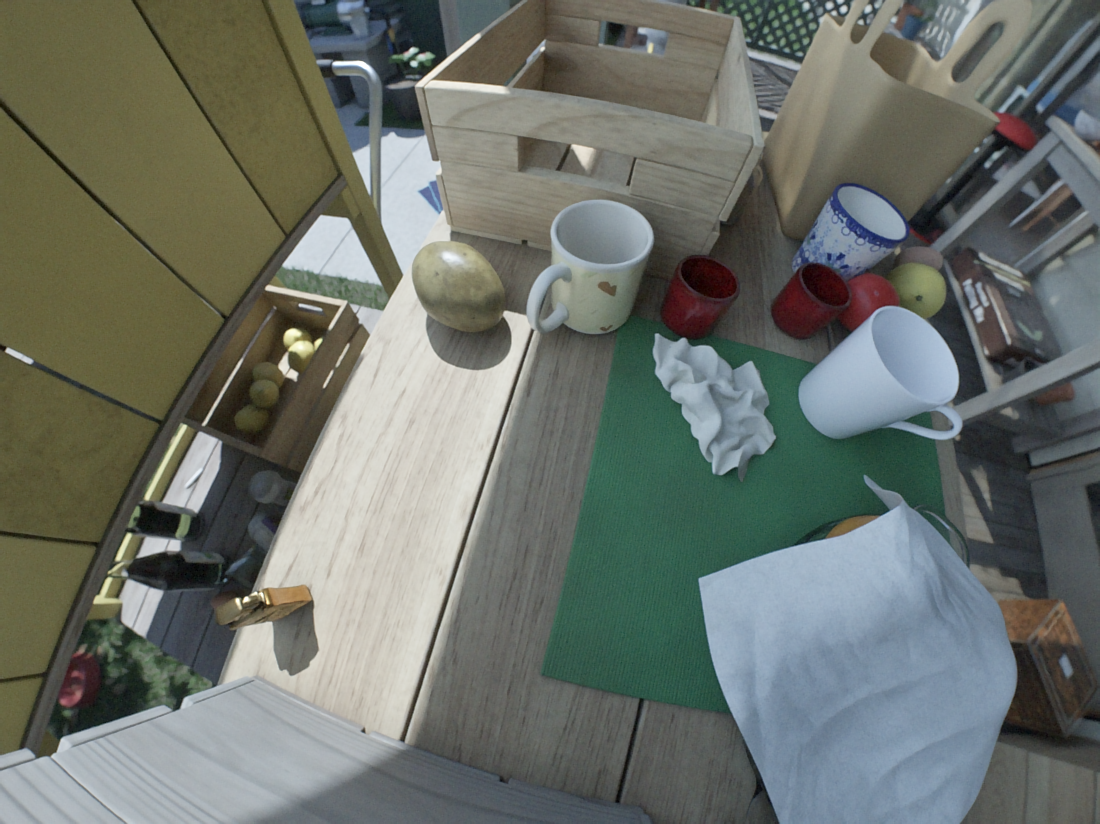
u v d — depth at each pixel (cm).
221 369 76.3
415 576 25.6
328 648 23.1
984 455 112.4
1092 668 64.5
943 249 126.4
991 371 104.4
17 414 20.6
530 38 42.4
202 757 12.5
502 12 45.1
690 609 24.3
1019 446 110.6
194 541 70.3
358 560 25.9
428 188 171.1
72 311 23.6
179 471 77.1
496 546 26.6
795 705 17.4
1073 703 56.8
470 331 32.3
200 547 69.9
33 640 21.8
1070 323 99.4
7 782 6.3
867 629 16.0
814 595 18.1
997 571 93.5
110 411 28.6
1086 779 39.4
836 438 29.5
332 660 22.8
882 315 24.5
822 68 33.0
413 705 22.6
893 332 25.6
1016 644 69.4
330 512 27.4
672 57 44.4
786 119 41.4
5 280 18.2
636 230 29.8
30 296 20.2
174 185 29.5
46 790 7.0
